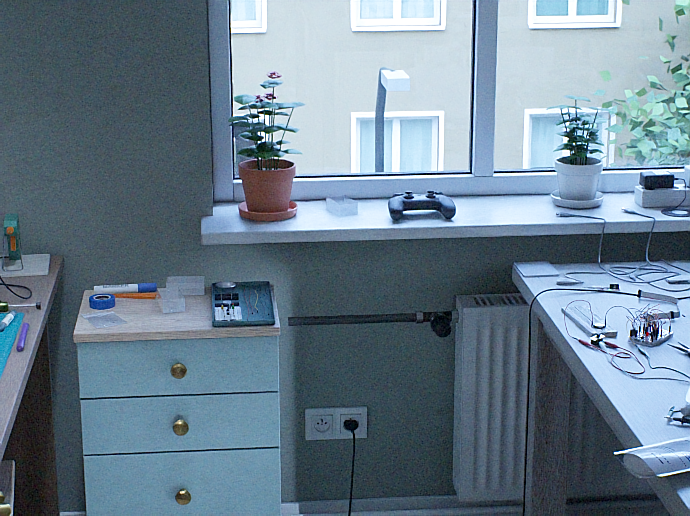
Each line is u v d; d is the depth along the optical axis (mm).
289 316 3473
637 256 3515
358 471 3607
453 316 3406
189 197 3367
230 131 3459
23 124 3282
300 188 3515
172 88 3291
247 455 3065
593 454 3506
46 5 3212
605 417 2723
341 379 3532
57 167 3317
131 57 3262
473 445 3468
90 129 3299
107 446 3028
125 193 3349
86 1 3218
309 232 3263
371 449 3593
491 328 3387
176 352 2984
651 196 3441
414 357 3534
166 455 3047
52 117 3283
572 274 3231
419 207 3350
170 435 3035
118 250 3386
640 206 3459
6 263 3265
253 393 3027
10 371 2626
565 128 3436
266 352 3003
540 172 3589
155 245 3391
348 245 3437
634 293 3096
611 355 2728
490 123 3514
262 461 3072
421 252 3459
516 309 3379
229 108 3442
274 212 3348
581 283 3166
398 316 3400
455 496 3638
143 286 3201
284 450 3571
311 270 3446
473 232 3300
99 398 3003
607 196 3555
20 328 2855
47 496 3482
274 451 3068
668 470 2187
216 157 3473
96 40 3244
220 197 3502
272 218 3329
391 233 3282
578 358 2725
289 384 3523
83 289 3405
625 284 3158
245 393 3027
